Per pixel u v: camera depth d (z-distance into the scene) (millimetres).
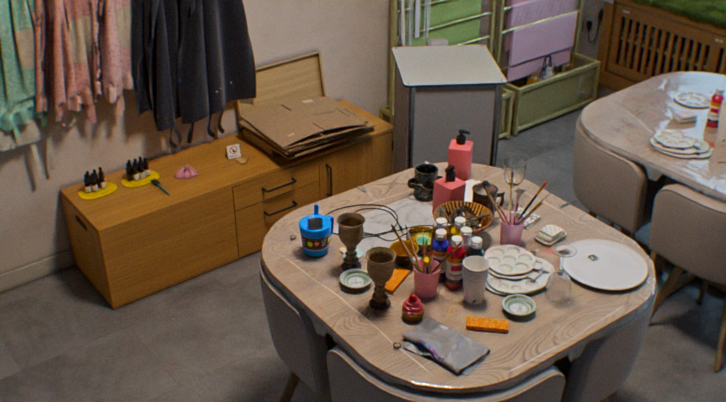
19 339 3505
